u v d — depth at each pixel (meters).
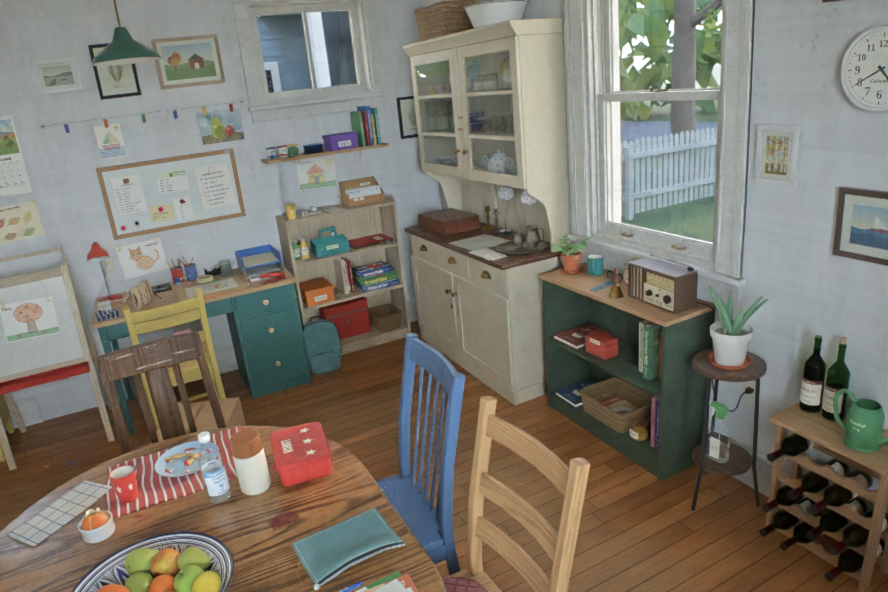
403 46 4.060
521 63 3.062
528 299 3.448
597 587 2.255
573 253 3.225
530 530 1.533
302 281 4.528
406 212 4.773
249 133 4.107
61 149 3.633
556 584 1.405
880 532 2.012
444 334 4.272
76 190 3.725
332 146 4.194
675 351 2.615
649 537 2.470
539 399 3.630
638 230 3.053
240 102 4.027
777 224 2.303
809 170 2.138
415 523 2.017
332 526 1.601
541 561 2.411
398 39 4.400
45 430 3.832
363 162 4.513
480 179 3.639
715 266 2.595
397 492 2.184
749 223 2.415
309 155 4.108
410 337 2.124
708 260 2.686
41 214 3.670
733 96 2.323
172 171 3.938
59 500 1.804
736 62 2.275
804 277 2.252
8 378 3.378
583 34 2.994
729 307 2.413
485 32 3.186
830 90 2.002
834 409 2.081
